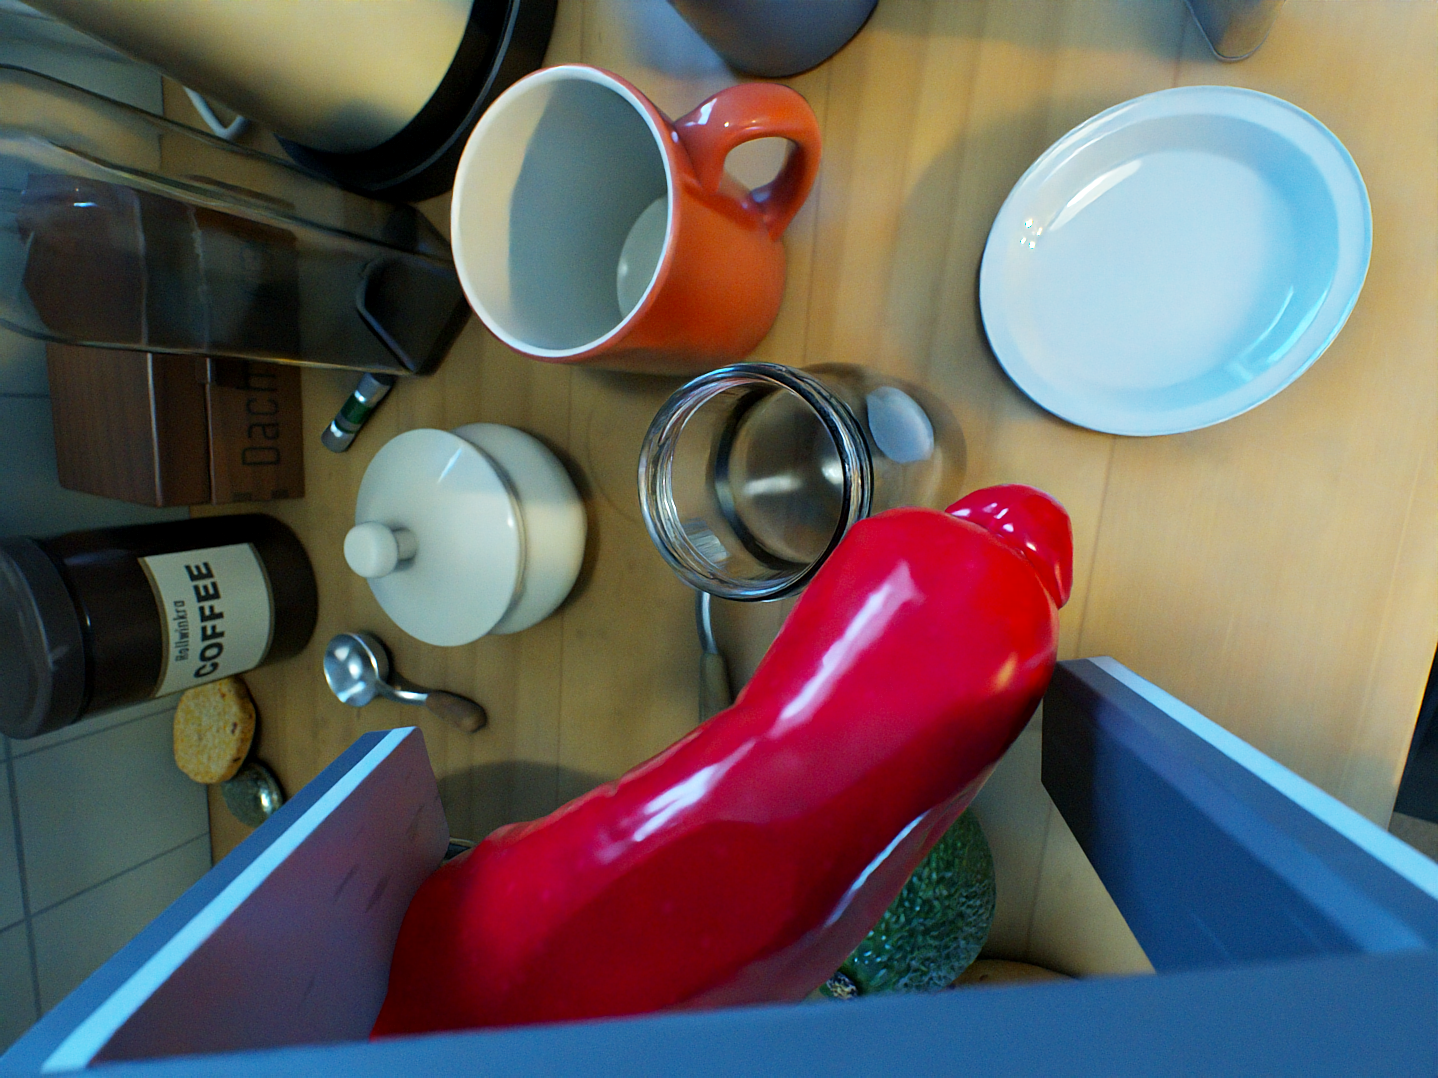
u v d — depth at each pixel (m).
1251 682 0.226
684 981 0.072
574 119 0.220
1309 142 0.192
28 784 0.401
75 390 0.359
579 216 0.262
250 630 0.381
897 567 0.083
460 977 0.079
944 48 0.238
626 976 0.073
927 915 0.202
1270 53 0.203
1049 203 0.223
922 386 0.256
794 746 0.075
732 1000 0.073
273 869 0.067
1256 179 0.203
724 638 0.304
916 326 0.254
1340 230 0.192
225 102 0.278
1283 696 0.223
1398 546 0.206
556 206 0.251
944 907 0.206
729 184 0.223
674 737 0.322
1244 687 0.227
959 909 0.209
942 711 0.075
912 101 0.245
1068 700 0.088
